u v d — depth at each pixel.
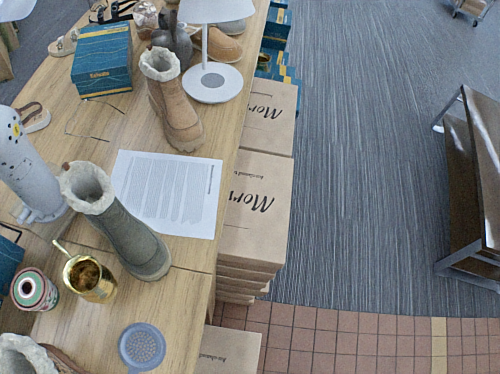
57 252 0.630
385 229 1.657
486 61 2.893
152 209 0.712
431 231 1.682
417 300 1.465
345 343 1.333
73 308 0.576
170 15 0.768
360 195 1.750
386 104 2.181
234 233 0.779
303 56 2.341
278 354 1.286
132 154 0.779
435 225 1.706
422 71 2.499
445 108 1.957
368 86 2.257
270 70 1.485
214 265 0.680
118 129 0.816
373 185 1.796
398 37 2.749
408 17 3.053
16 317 0.542
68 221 0.656
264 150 0.918
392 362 1.297
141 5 0.985
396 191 1.794
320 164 1.826
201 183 0.760
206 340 0.751
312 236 1.592
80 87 0.814
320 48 2.431
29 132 0.775
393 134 2.032
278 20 1.531
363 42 2.583
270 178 0.870
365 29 2.719
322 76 2.241
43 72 0.907
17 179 0.508
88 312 0.577
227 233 0.777
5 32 1.949
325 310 1.407
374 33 2.706
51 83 0.884
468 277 1.523
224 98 0.887
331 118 2.027
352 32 2.648
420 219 1.715
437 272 1.546
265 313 1.375
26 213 0.618
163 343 0.568
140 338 0.562
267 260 0.753
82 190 0.637
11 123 0.435
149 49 0.748
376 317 1.407
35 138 0.773
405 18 3.022
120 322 0.578
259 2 1.239
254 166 0.884
